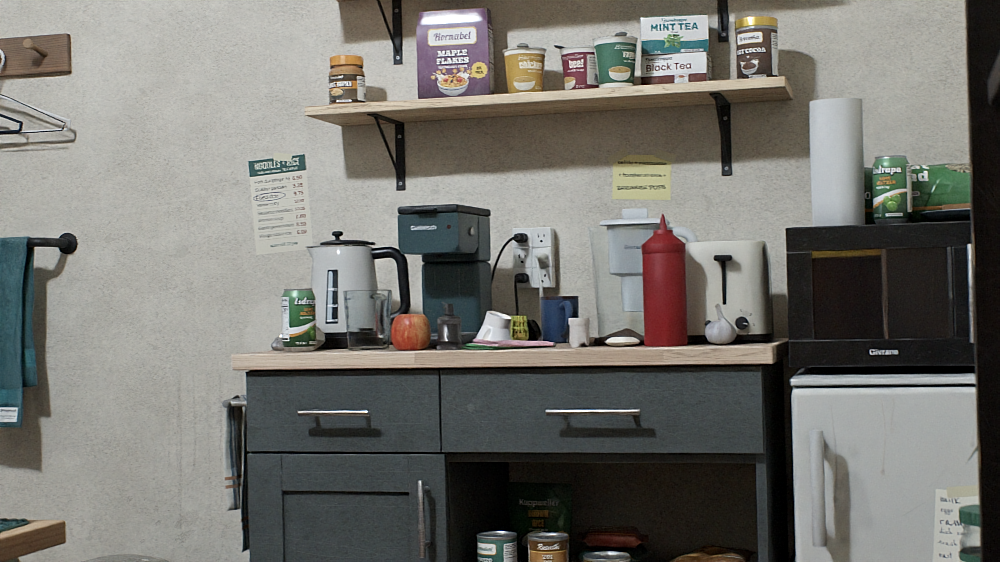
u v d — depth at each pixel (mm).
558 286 3192
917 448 2440
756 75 2919
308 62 3348
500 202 3227
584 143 3179
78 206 3500
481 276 2986
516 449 2688
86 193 3495
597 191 3171
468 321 2974
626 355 2620
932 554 2433
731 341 2663
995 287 947
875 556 2455
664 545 3064
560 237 3191
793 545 3057
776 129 3072
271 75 3372
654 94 2929
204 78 3416
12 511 3541
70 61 3501
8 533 1661
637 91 2937
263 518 2819
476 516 2908
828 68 3045
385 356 2739
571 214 3185
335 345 2992
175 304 3432
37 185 3529
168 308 3437
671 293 2647
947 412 2429
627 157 3153
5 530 1678
